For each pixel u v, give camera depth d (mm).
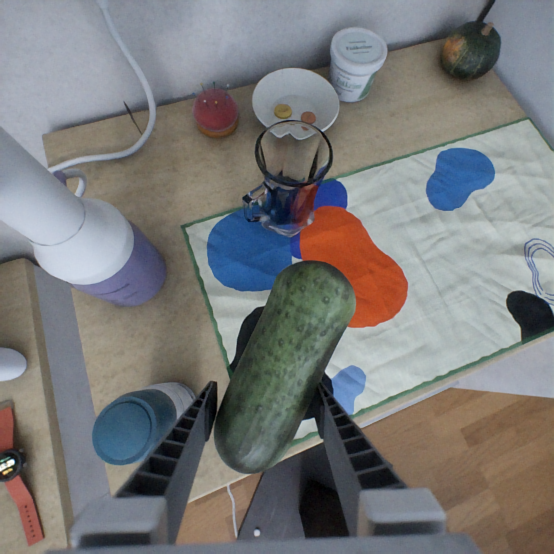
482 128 398
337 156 371
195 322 301
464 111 405
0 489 444
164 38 328
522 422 1073
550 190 374
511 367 610
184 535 918
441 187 365
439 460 1021
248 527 923
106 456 177
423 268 332
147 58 340
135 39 319
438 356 304
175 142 363
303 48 399
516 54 417
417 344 307
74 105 358
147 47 330
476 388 736
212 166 356
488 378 685
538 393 569
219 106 343
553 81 388
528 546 962
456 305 321
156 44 330
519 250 345
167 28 320
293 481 966
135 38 318
